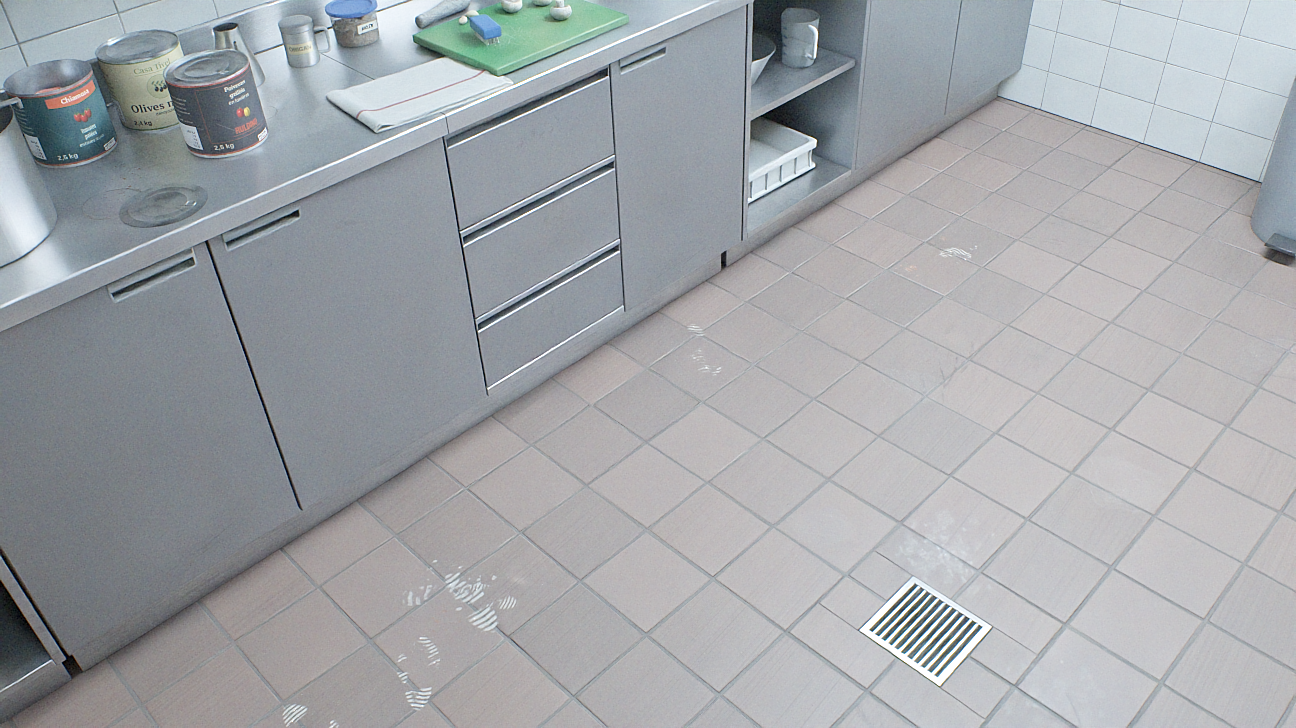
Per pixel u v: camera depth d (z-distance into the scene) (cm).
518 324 258.0
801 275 321.0
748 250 330.4
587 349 293.6
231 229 190.9
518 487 255.9
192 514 212.4
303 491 231.2
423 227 223.6
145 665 219.4
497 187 233.8
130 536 204.0
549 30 238.9
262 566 239.3
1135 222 337.9
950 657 215.1
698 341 297.8
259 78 225.9
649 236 280.0
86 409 186.1
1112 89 376.7
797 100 342.7
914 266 323.0
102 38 216.2
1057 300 307.0
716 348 295.1
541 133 236.3
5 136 169.5
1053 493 248.6
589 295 272.7
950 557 234.7
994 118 396.5
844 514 245.8
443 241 229.3
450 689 212.7
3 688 198.2
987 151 377.1
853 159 338.2
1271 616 219.2
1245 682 207.4
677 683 212.1
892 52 327.4
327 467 233.2
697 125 274.5
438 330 239.6
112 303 181.2
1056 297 308.1
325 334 217.1
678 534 242.6
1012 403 273.3
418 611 228.1
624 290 282.4
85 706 212.2
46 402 180.2
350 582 234.8
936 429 266.7
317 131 208.7
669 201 279.7
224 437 210.0
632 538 242.2
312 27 230.8
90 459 190.8
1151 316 299.7
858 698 208.1
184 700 212.6
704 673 213.7
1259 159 351.4
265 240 197.5
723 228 302.9
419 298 231.4
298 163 198.6
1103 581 228.1
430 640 222.1
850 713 205.6
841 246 332.6
